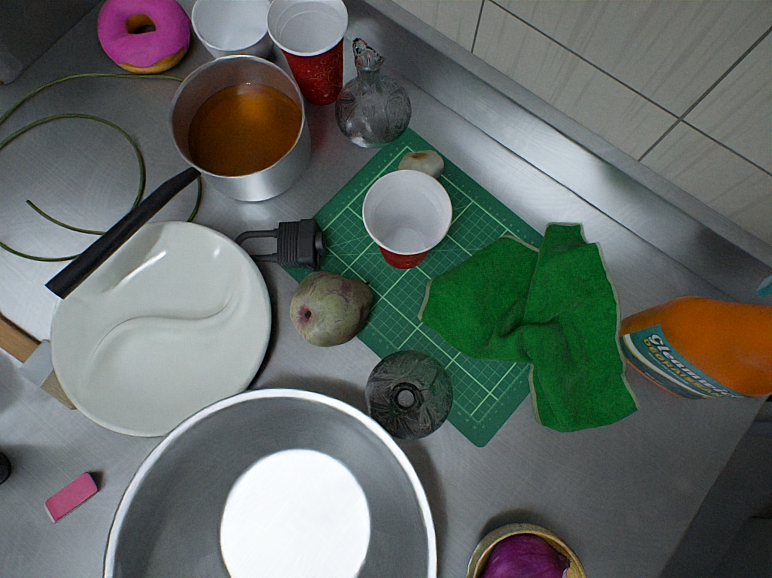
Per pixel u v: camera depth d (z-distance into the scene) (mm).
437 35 524
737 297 533
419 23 527
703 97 393
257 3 577
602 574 481
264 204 568
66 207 568
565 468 503
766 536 648
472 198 565
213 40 590
